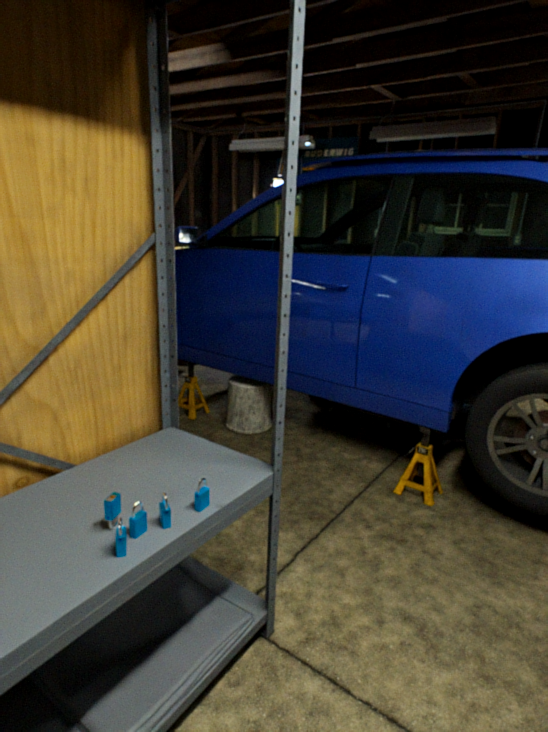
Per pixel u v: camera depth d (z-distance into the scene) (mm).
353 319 2294
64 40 1136
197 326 2925
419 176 3067
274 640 1532
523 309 1883
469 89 4700
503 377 2023
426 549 1988
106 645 1360
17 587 919
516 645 1564
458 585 1801
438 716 1330
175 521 1126
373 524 2132
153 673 1278
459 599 1735
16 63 1065
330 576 1812
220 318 2795
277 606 1663
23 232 1143
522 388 1952
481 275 1967
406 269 2138
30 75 1092
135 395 1521
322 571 1835
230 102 5610
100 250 1315
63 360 1293
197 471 1349
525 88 4956
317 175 2488
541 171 1924
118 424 1490
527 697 1399
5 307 1145
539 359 2143
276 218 6996
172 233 1422
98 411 1419
